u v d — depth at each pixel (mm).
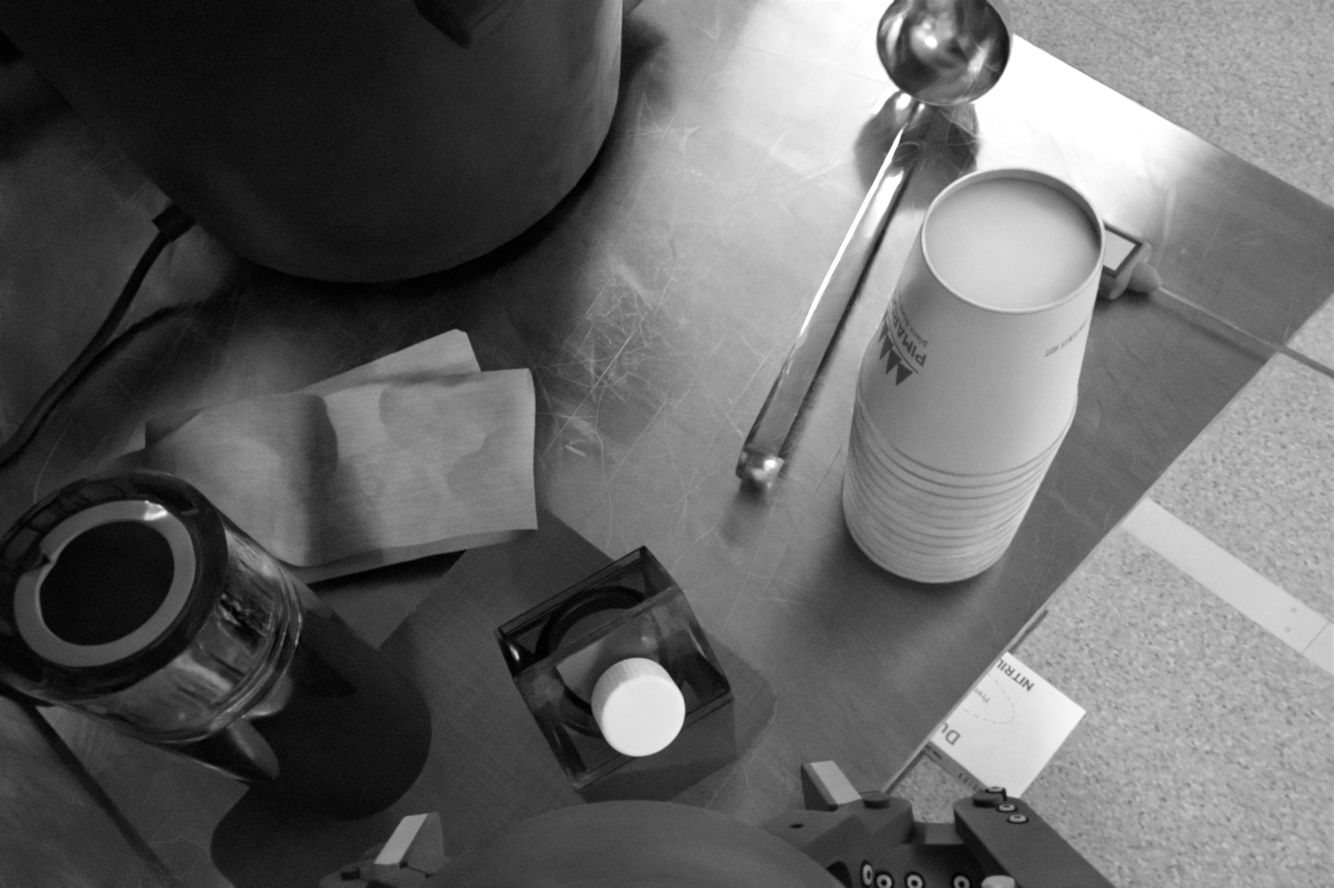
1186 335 667
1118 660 1488
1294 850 1387
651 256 721
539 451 672
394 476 650
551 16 586
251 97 541
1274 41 1861
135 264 751
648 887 113
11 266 757
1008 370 436
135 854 589
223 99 543
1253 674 1469
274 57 520
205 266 746
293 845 589
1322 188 1746
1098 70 1871
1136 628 1503
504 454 641
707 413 673
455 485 639
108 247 758
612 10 657
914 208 719
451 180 628
